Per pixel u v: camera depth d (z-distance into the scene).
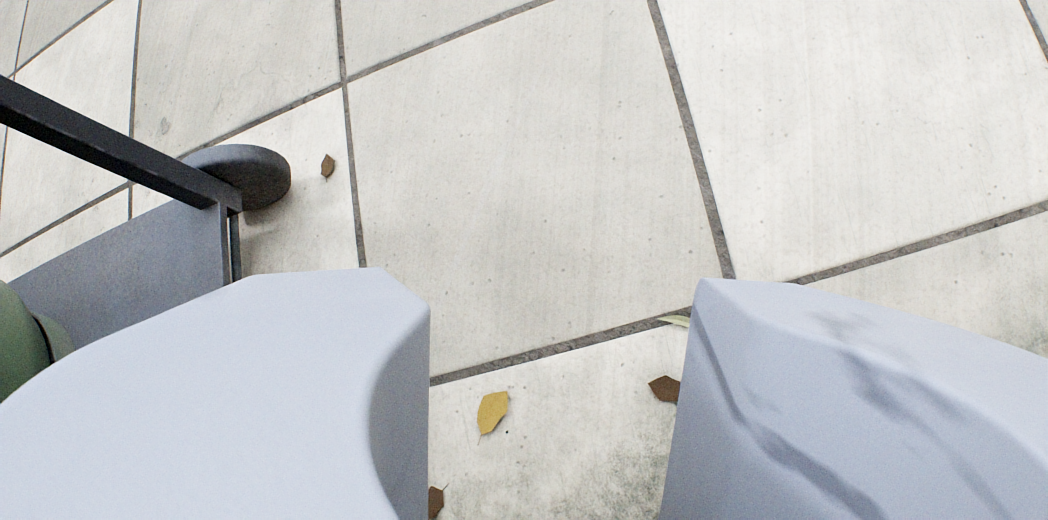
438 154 1.004
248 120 1.141
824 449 0.064
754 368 0.072
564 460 0.860
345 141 1.064
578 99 0.950
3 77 0.673
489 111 0.990
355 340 0.057
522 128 0.968
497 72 0.999
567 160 0.937
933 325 0.072
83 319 1.022
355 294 0.074
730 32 0.896
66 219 1.273
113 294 1.006
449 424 0.918
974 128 0.769
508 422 0.893
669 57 0.920
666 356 0.845
